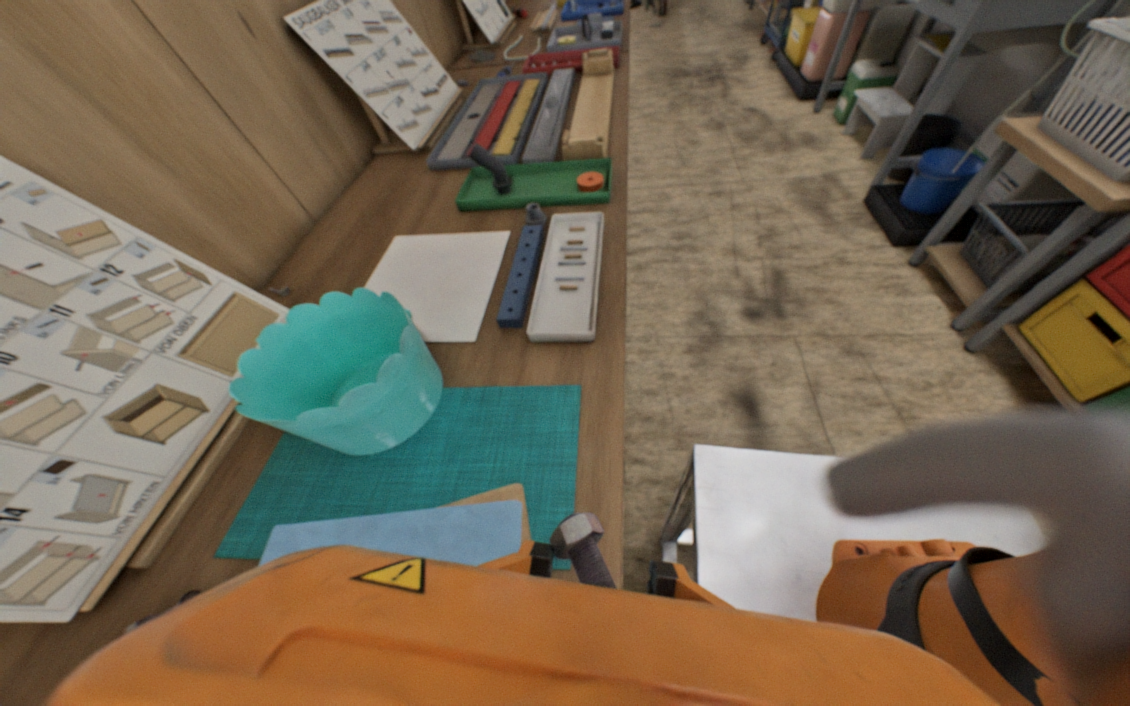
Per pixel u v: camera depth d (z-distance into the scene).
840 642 0.101
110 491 0.395
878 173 1.954
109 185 0.489
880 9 2.367
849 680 0.087
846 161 2.237
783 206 2.036
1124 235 0.944
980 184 1.346
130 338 0.437
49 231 0.408
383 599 0.093
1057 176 1.069
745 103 2.858
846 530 0.425
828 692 0.082
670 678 0.080
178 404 0.455
